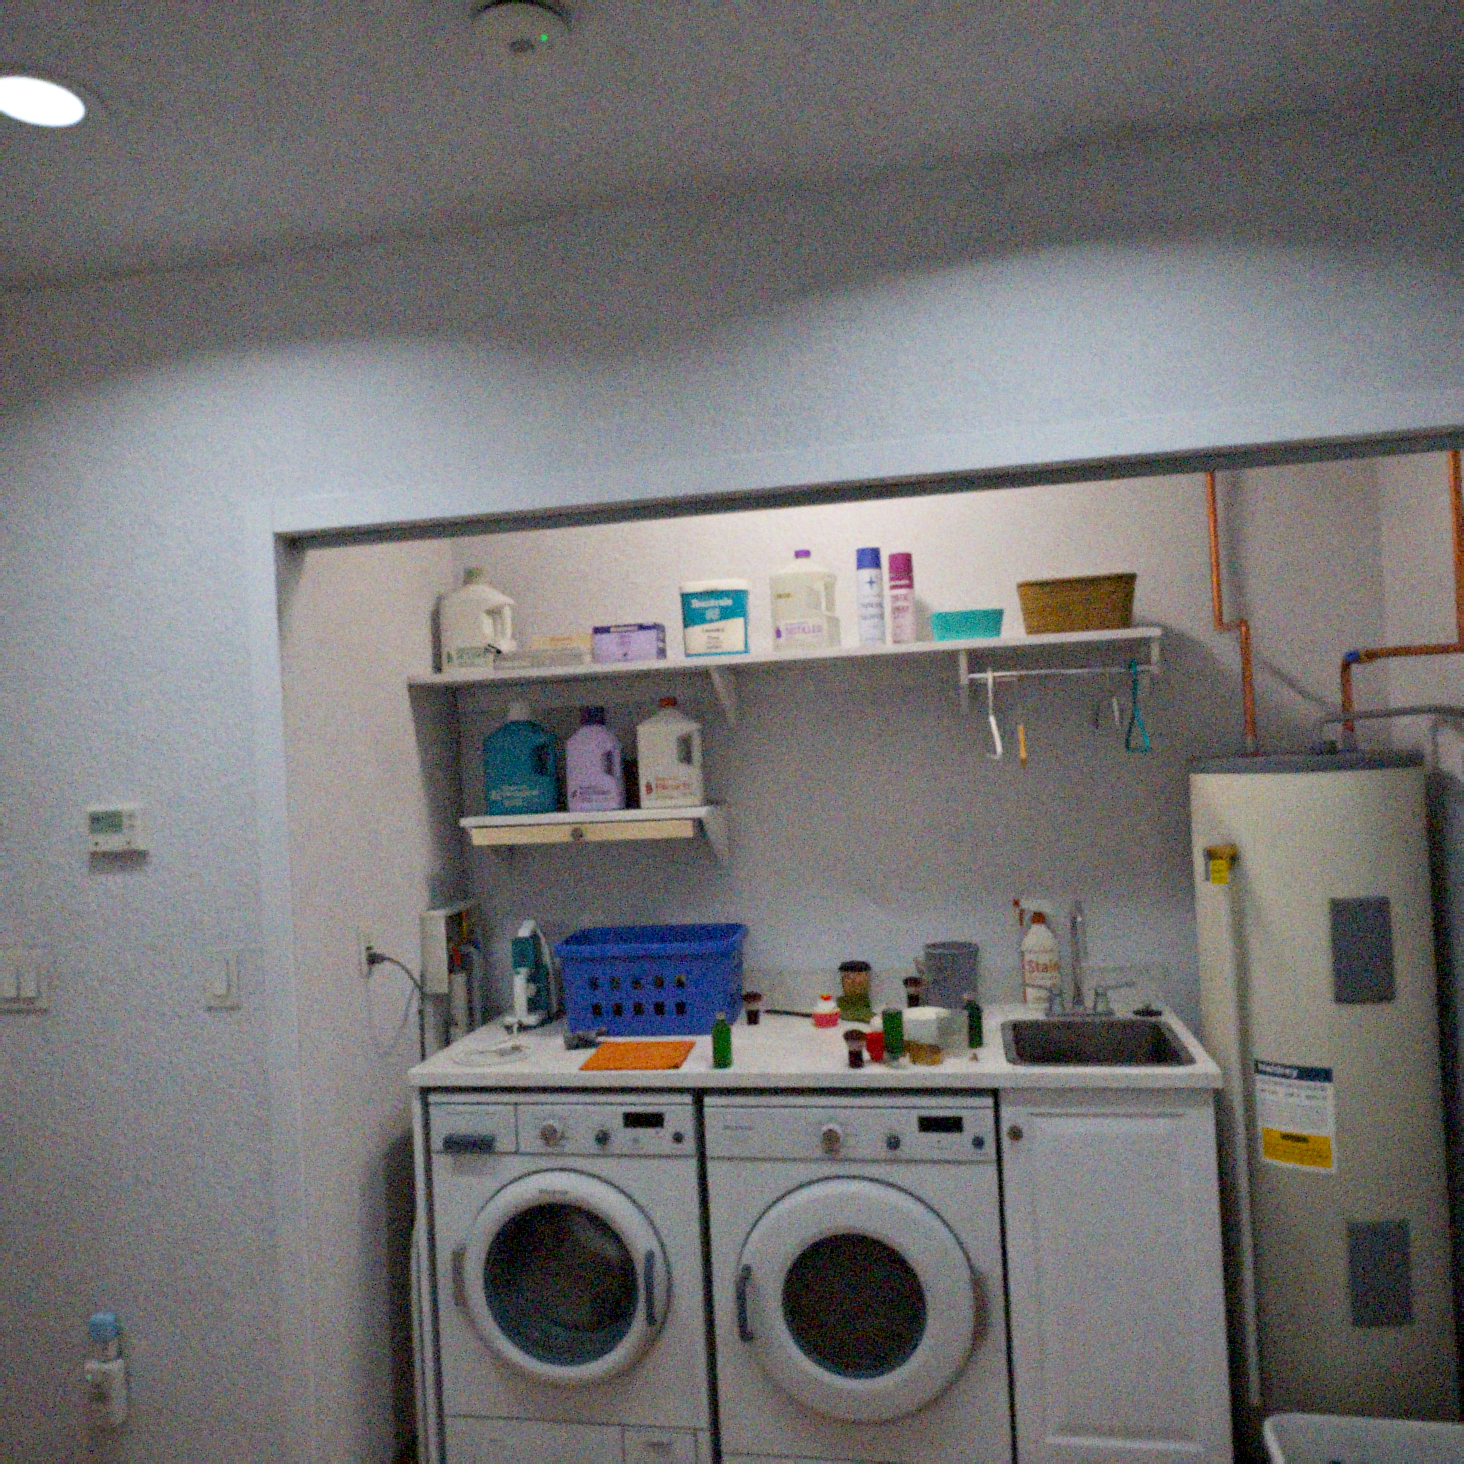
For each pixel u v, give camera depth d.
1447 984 2.546
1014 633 2.951
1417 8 1.672
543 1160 2.528
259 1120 2.296
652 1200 2.484
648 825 2.810
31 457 2.391
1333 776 2.337
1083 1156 2.332
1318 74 1.829
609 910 3.142
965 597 2.973
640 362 2.158
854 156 2.012
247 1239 2.300
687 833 2.792
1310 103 1.914
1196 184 1.982
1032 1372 2.348
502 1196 2.506
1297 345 1.952
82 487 2.369
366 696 2.714
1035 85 1.820
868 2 1.596
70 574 2.374
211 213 2.100
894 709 3.005
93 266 2.292
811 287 2.101
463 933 3.080
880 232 2.078
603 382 2.171
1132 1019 2.699
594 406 2.174
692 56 1.700
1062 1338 2.339
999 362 2.041
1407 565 2.646
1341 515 2.813
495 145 1.917
